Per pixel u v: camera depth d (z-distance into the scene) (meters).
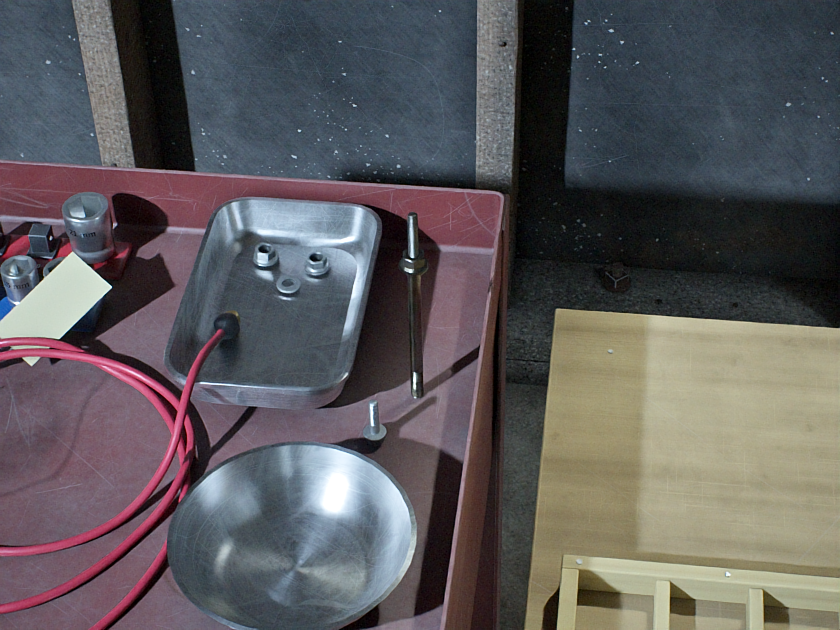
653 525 1.009
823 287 1.892
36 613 0.908
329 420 1.009
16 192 1.137
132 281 1.104
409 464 0.982
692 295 1.887
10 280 1.056
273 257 1.095
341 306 1.067
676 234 1.885
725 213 1.856
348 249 1.106
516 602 1.673
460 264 1.111
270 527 0.935
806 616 0.947
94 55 1.705
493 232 1.109
